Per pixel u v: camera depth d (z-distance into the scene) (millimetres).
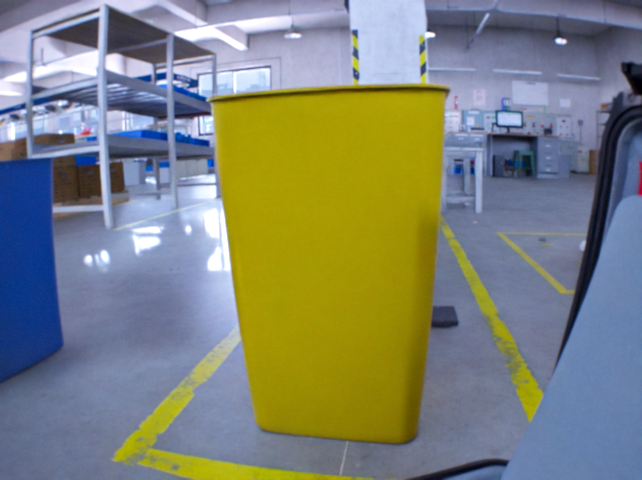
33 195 774
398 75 2711
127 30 2909
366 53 2715
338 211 513
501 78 9972
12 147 3302
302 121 494
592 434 290
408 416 567
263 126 505
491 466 386
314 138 497
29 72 2493
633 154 349
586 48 9354
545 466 322
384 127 478
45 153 2595
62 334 887
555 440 324
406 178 487
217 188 4341
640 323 282
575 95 9688
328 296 542
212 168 11648
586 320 338
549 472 315
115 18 2588
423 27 2614
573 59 9494
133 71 11532
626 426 263
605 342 310
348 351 555
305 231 527
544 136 7012
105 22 2346
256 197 529
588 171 9649
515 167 7318
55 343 858
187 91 3697
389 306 529
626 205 327
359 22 2676
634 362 277
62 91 2480
